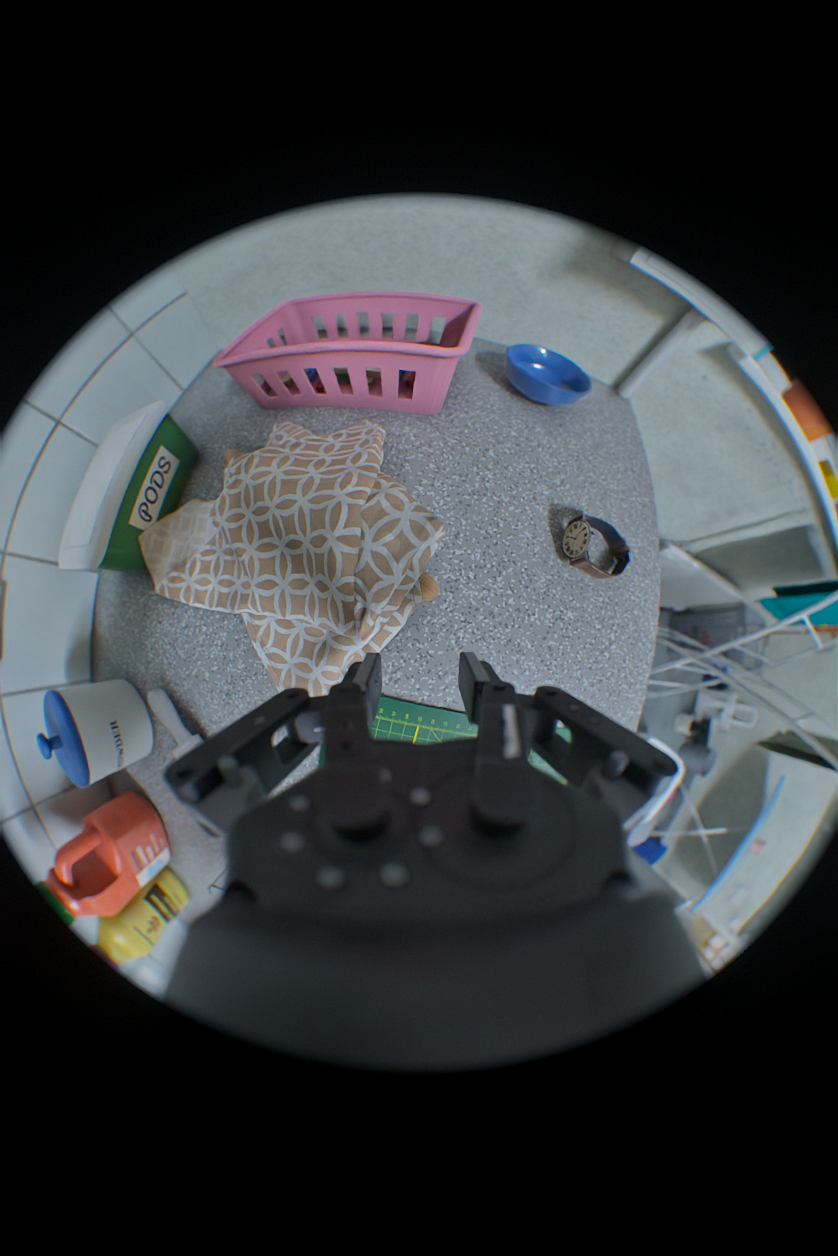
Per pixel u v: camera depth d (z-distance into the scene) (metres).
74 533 0.099
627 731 0.062
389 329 0.197
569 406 0.208
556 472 0.207
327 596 0.162
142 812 0.165
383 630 0.192
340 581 0.153
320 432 0.197
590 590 0.209
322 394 0.177
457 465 0.203
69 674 0.146
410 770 0.057
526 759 0.052
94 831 0.087
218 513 0.165
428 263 0.081
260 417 0.193
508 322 0.163
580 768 0.068
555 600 0.207
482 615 0.205
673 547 0.522
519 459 0.205
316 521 0.150
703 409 0.148
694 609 1.042
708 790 0.928
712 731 1.088
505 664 0.206
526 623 0.206
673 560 0.560
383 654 0.202
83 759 0.091
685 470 0.297
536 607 0.207
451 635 0.204
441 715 0.201
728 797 0.739
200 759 0.051
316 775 0.054
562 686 0.208
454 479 0.203
